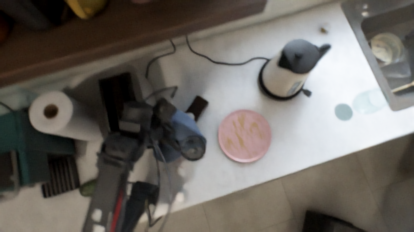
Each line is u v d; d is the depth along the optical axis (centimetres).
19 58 45.5
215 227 169.4
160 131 62.7
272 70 82.4
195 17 47.3
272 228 169.2
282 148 90.6
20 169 62.9
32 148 67.2
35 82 92.2
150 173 88.7
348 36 100.2
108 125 73.1
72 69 91.5
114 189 46.4
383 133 91.7
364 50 98.4
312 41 99.7
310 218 161.7
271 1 85.2
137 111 52.1
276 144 90.9
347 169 177.6
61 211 86.0
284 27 101.1
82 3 43.2
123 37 46.4
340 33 100.5
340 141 91.1
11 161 62.8
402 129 92.0
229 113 92.1
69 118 69.6
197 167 89.2
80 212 86.0
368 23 108.2
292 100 94.5
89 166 89.3
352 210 171.6
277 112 93.5
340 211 171.5
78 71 94.1
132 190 72.9
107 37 46.4
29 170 63.6
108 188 46.5
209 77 96.5
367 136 91.5
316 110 93.6
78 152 90.4
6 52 45.8
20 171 62.8
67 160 89.3
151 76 96.6
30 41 46.3
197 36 96.5
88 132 82.8
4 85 47.8
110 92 82.9
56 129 68.9
